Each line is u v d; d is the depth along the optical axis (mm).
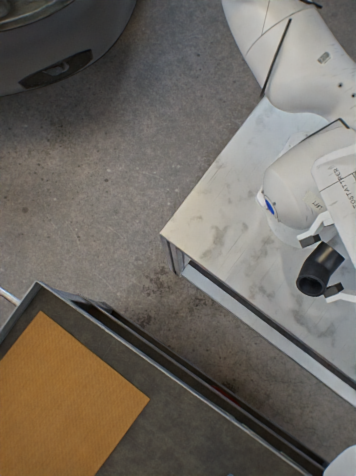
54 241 1831
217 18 1924
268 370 1745
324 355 1053
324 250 607
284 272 1079
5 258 1828
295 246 1081
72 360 934
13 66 1404
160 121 1878
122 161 1862
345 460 682
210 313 1777
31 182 1863
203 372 1587
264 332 1627
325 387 1732
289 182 717
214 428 912
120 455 912
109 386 925
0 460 915
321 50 729
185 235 1096
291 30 731
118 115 1886
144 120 1880
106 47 1586
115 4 1426
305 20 734
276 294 1073
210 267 1085
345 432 1710
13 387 931
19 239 1836
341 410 1720
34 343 940
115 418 918
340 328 1059
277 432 1587
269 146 1117
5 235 1840
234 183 1108
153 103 1888
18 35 1314
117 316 1651
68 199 1850
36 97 1906
